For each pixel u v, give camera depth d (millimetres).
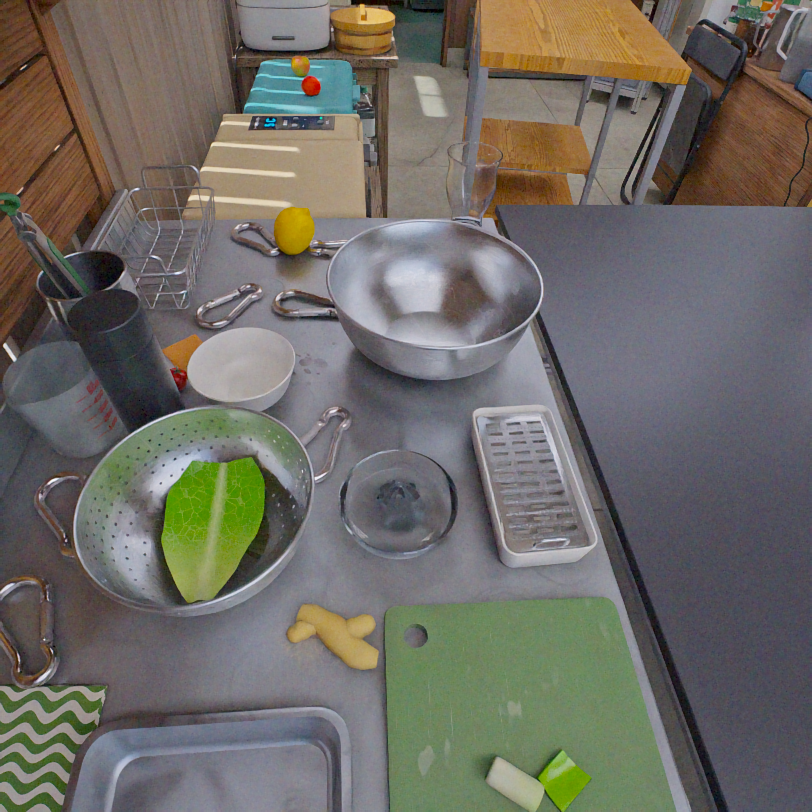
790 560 664
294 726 410
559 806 386
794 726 537
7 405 573
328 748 416
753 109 1999
